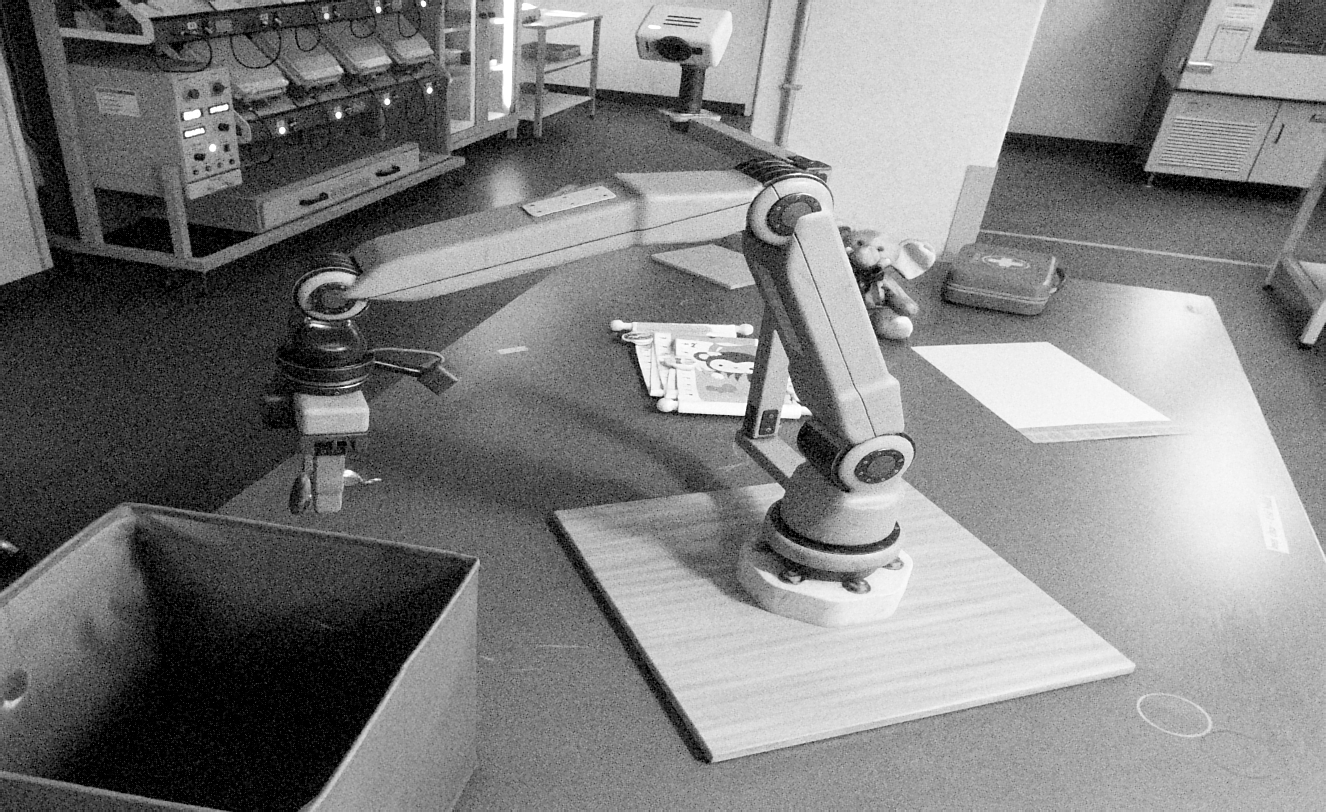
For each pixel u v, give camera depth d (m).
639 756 0.946
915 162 2.306
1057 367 1.826
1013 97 2.182
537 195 5.458
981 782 0.941
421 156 5.329
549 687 1.021
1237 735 1.016
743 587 1.163
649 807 0.894
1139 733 1.010
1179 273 4.865
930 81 2.209
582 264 2.188
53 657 0.782
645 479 1.396
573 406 1.582
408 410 1.538
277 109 4.163
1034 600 1.175
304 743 0.926
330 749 0.921
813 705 1.000
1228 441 1.602
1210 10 5.747
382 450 1.426
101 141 3.690
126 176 3.747
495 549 1.228
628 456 1.450
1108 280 4.706
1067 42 7.003
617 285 2.083
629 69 7.910
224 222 4.158
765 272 0.911
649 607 1.123
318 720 0.938
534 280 4.268
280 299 3.917
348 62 4.582
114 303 3.788
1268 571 1.281
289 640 0.885
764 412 1.295
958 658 1.075
